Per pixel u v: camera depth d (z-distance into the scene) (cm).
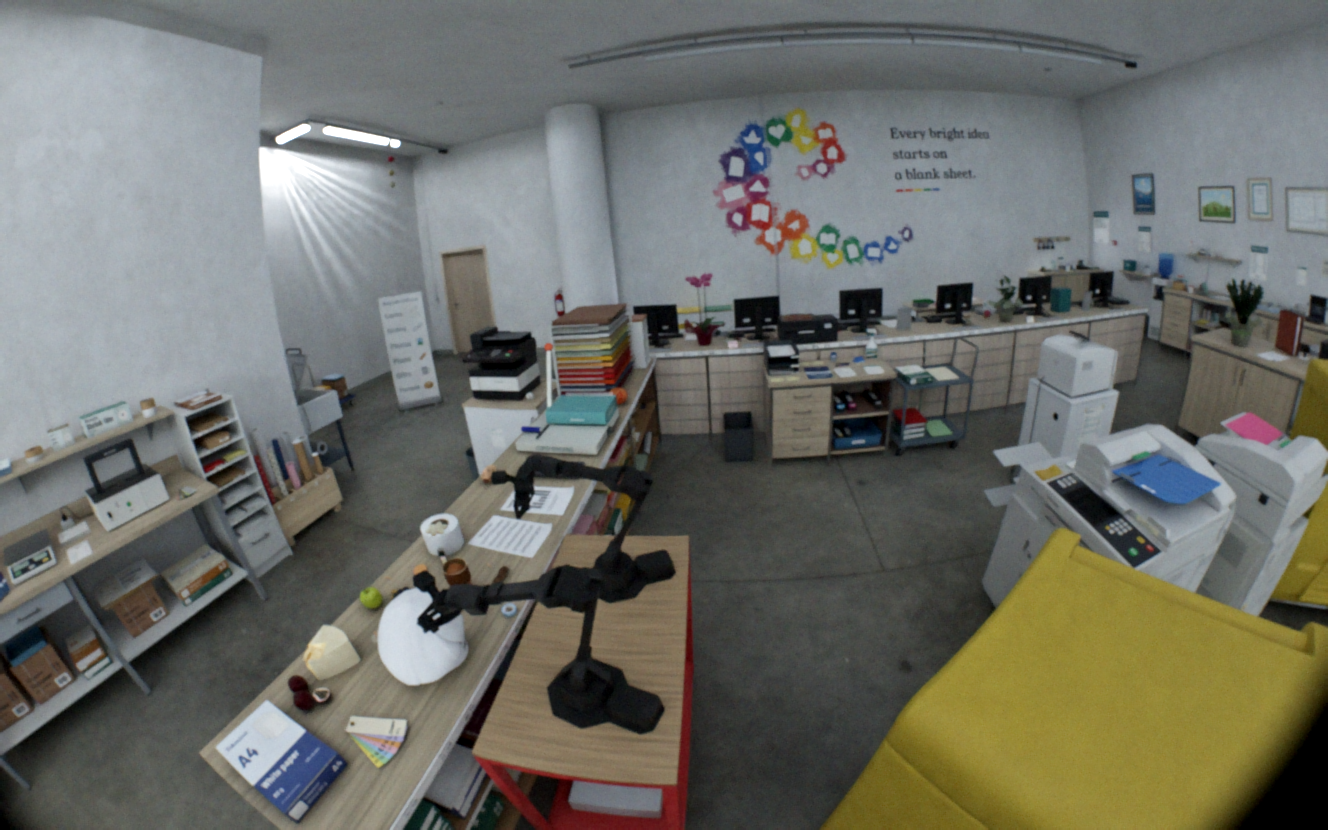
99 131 136.5
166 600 134.2
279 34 258.8
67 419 114.9
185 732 72.3
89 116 127.2
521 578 130.0
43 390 102.1
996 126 556.3
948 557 187.3
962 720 32.3
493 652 96.7
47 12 75.8
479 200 784.8
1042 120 527.3
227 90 233.1
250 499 221.2
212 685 107.1
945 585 168.1
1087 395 188.4
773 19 378.2
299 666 78.6
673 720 71.1
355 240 652.8
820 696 128.6
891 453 317.1
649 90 601.1
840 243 658.4
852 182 638.0
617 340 319.1
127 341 163.9
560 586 72.5
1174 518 57.0
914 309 597.5
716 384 385.3
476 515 169.4
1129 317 271.2
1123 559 61.9
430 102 521.4
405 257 782.1
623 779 56.2
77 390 124.9
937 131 587.5
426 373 559.5
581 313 327.7
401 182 772.7
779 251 683.3
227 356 242.0
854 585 191.0
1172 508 60.7
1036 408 227.1
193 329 215.4
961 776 25.7
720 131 672.8
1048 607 43.8
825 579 201.6
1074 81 417.0
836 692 128.3
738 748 112.1
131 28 140.7
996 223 584.8
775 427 327.0
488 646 98.9
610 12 354.9
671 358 390.7
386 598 115.3
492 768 62.0
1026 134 541.9
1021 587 51.4
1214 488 47.9
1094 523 80.9
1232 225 206.9
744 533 258.4
